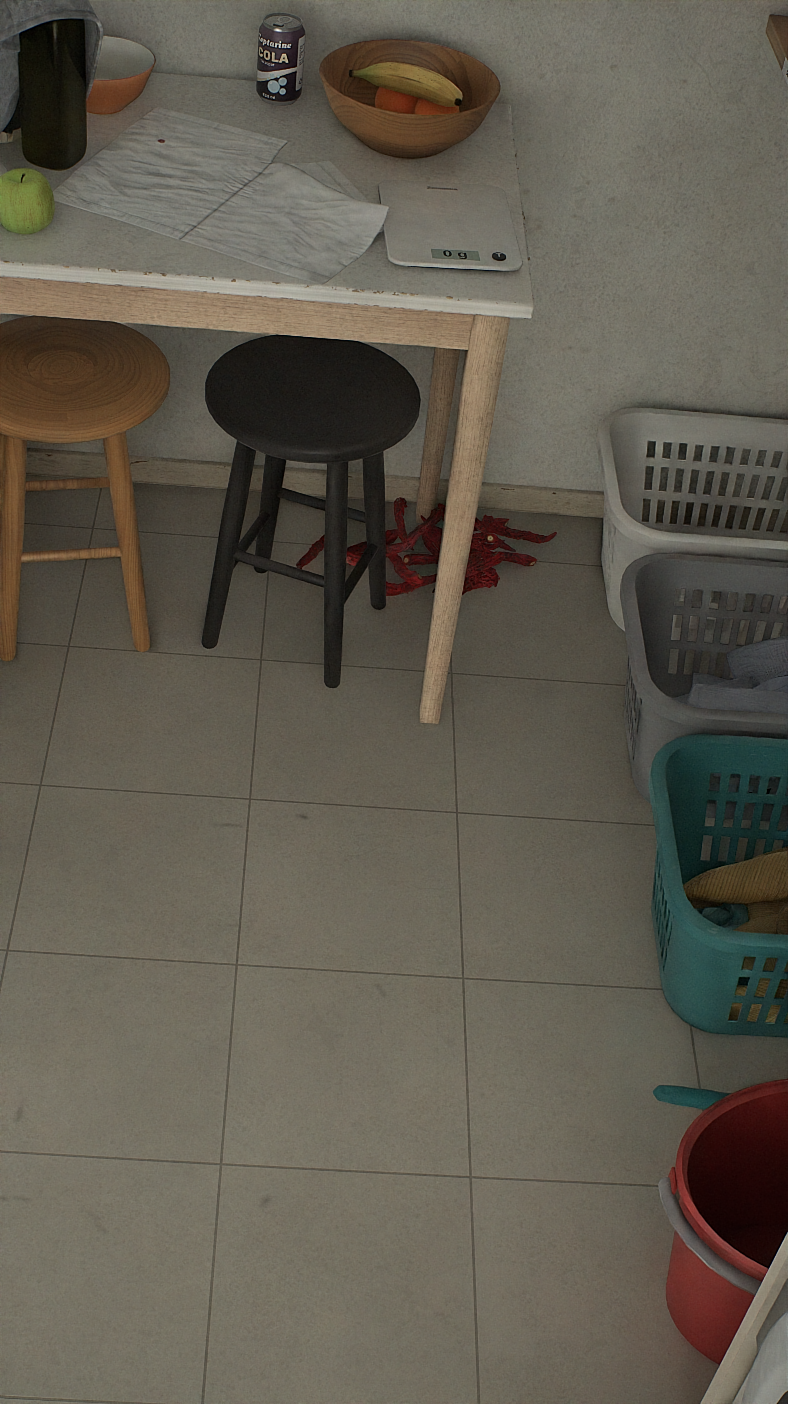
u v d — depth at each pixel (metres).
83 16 2.071
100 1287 1.922
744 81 2.523
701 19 2.459
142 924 2.304
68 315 2.153
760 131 2.577
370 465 2.599
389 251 2.132
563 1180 2.079
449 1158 2.087
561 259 2.726
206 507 2.977
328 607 2.583
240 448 2.475
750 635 2.667
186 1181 2.031
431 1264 1.982
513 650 2.780
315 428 2.394
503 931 2.354
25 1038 2.155
